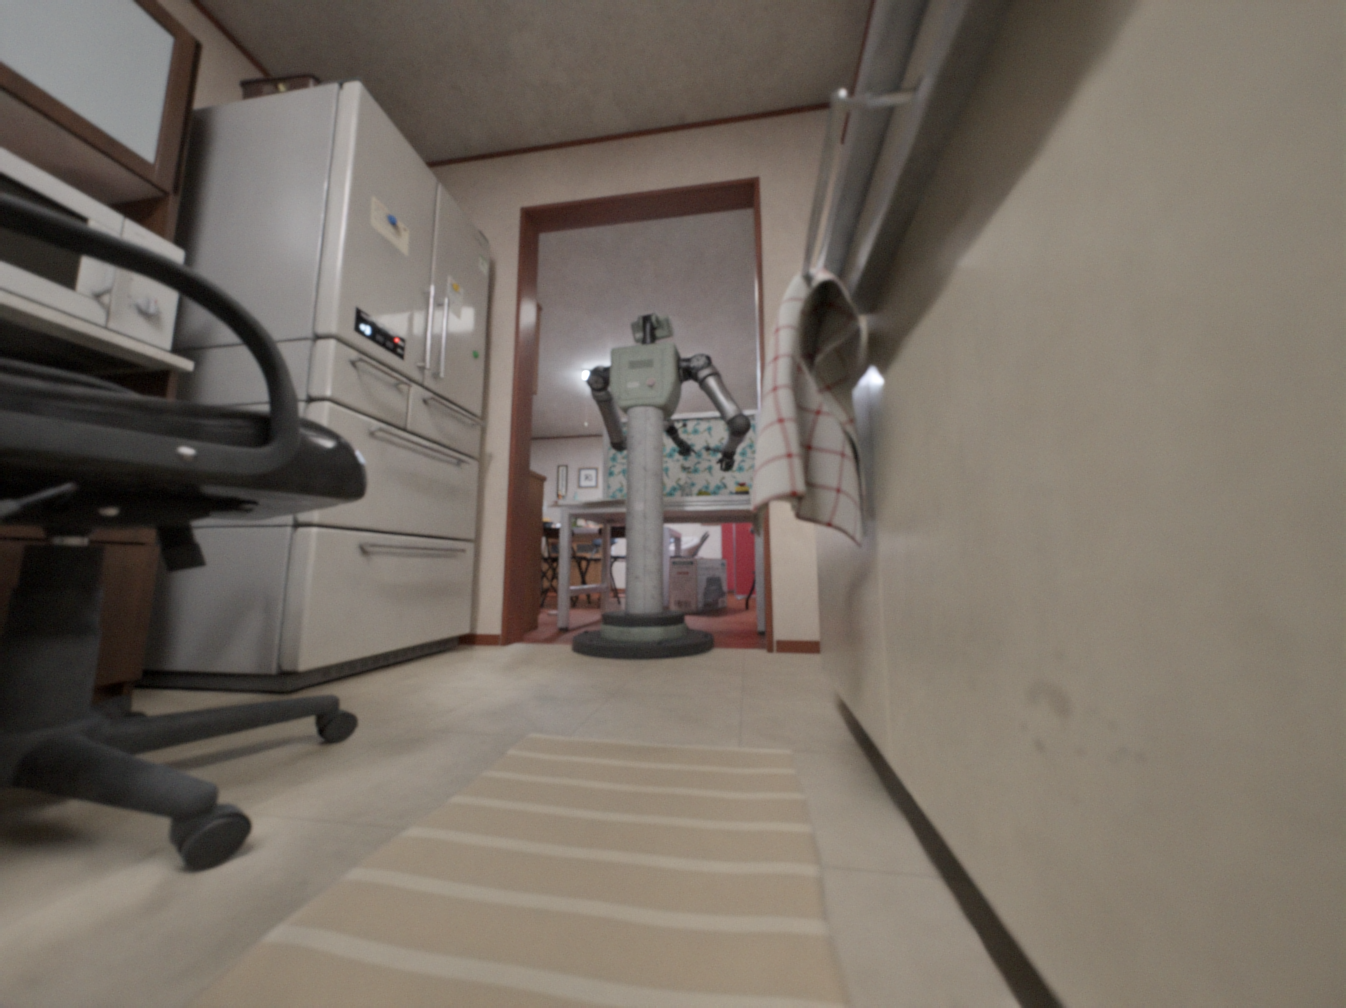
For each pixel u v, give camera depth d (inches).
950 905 16.27
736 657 61.85
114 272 38.65
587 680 49.27
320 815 22.33
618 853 19.04
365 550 50.73
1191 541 6.17
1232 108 5.53
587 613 123.73
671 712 38.22
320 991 12.82
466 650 67.70
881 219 14.98
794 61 68.71
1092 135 7.72
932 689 15.11
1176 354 6.32
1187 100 6.08
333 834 20.73
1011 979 13.34
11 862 18.79
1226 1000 5.85
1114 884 7.63
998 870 11.26
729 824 21.11
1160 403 6.58
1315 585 4.83
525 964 13.69
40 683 21.69
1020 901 10.36
